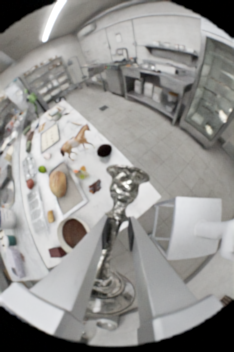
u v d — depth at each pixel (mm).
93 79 2675
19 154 747
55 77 2776
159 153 1451
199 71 518
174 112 1519
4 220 350
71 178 502
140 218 1139
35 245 374
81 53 2411
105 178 470
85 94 2868
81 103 2581
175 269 729
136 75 1360
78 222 398
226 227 190
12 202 519
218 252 542
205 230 323
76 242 359
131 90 2234
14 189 570
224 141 1204
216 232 239
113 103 2237
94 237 51
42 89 2672
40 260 327
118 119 1923
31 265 307
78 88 3408
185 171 1257
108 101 2326
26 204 491
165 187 1233
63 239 343
